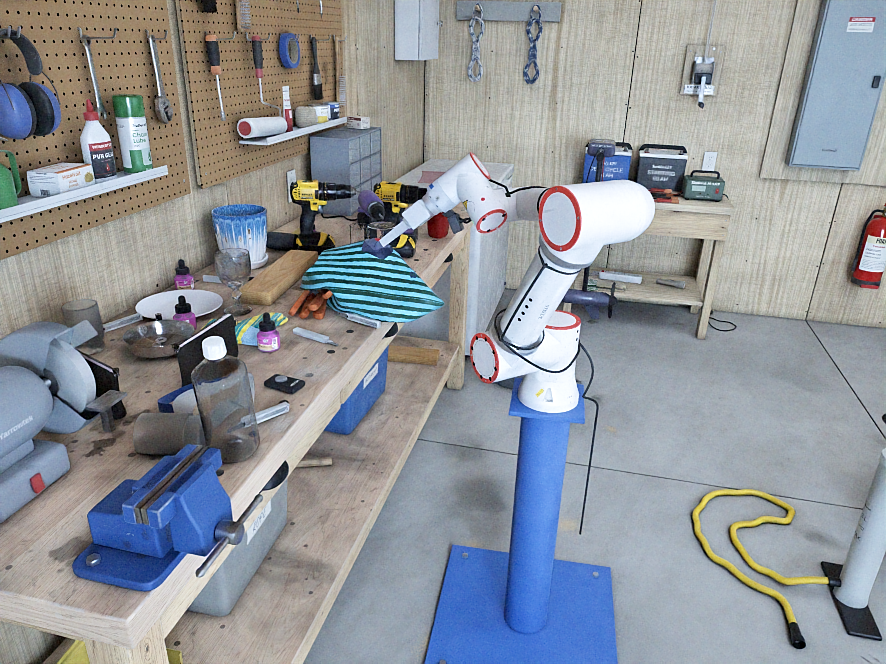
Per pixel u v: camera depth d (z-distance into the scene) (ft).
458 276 9.847
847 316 13.490
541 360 4.966
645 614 6.529
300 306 5.791
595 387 10.797
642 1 12.199
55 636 5.269
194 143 6.233
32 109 4.062
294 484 6.966
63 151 4.671
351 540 6.215
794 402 10.512
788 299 13.634
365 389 8.058
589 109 13.126
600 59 12.734
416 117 13.405
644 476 8.611
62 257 4.878
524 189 5.087
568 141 13.454
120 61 5.104
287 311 5.679
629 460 8.932
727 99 12.487
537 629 6.229
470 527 7.625
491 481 8.429
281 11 7.425
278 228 8.089
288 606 5.480
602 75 12.834
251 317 5.411
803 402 10.519
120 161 5.233
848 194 12.626
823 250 13.116
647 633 6.319
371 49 10.500
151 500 2.716
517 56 13.062
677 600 6.704
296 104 8.048
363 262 5.517
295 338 5.179
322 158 8.513
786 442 9.440
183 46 5.893
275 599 5.544
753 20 11.904
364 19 10.064
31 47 4.140
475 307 11.108
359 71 10.117
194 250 6.483
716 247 11.961
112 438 3.850
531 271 4.297
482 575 6.886
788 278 13.474
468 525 7.656
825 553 7.384
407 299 5.474
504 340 4.701
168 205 6.008
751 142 12.673
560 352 5.037
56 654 5.003
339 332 5.305
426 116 13.931
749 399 10.563
